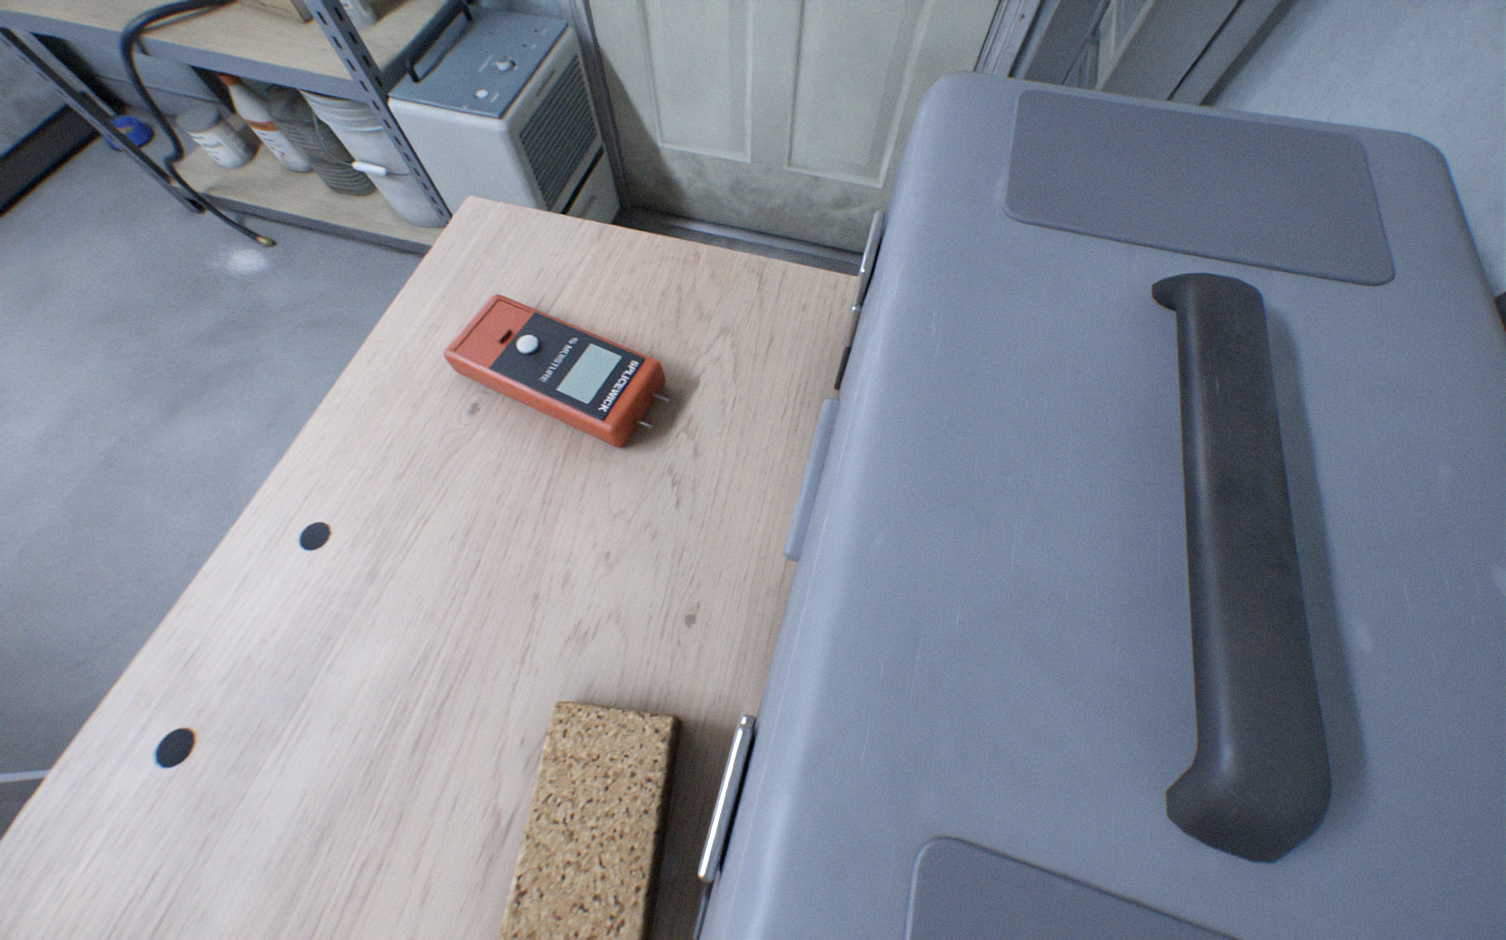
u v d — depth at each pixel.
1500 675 0.139
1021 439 0.168
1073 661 0.141
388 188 1.411
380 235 1.523
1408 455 0.164
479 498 0.353
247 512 0.351
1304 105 0.410
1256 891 0.121
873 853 0.124
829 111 1.246
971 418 0.171
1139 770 0.130
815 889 0.121
